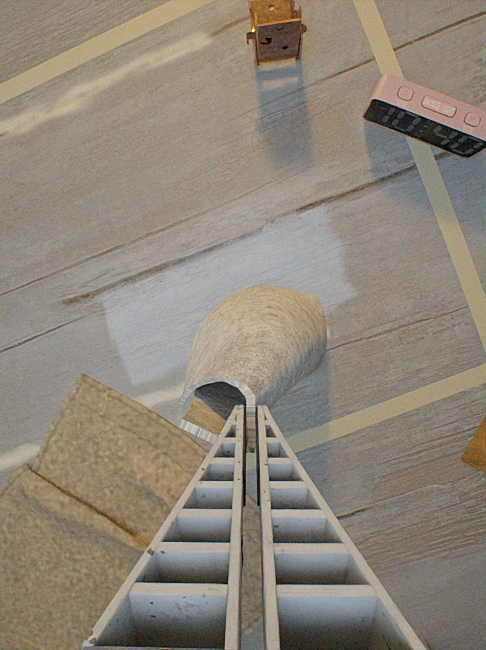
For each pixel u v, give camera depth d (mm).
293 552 116
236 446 163
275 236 601
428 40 562
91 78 599
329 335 608
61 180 616
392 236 589
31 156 616
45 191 619
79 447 647
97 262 623
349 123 580
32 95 608
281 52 544
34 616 680
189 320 621
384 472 620
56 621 678
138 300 624
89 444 646
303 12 571
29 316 638
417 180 580
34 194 621
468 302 589
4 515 667
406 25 563
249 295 433
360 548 634
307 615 106
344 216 592
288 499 143
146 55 591
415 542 627
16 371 648
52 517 650
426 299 594
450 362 599
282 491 141
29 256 630
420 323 597
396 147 578
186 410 634
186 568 119
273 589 104
